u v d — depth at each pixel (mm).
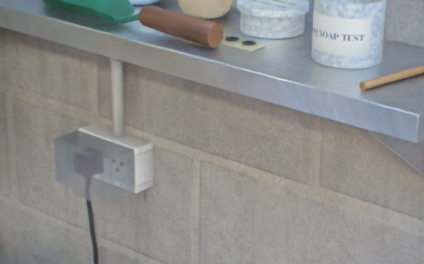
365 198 1335
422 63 1166
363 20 1124
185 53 1189
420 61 1173
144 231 1620
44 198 1759
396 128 1035
